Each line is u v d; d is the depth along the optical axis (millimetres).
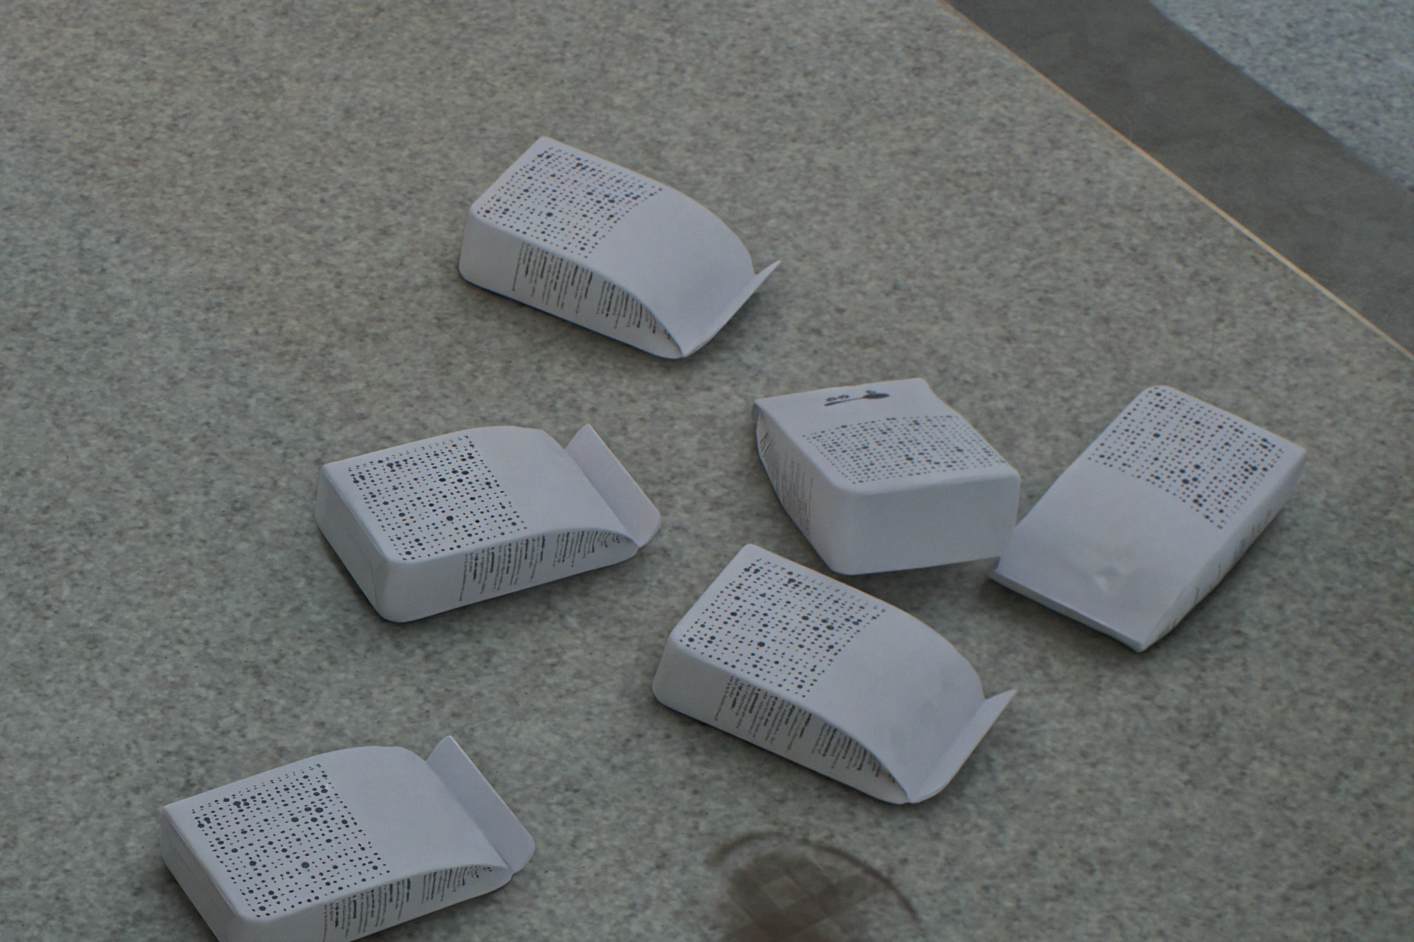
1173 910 1573
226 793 1542
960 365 1811
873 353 1818
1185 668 1670
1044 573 1674
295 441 1780
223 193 1910
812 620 1601
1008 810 1613
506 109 1954
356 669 1676
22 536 1738
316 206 1901
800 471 1681
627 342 1812
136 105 1961
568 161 1822
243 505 1751
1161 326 1829
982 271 1859
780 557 1633
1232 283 1850
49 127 1949
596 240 1781
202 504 1751
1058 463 1763
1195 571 1641
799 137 1935
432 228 1888
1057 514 1665
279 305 1849
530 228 1786
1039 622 1691
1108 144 1927
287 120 1950
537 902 1581
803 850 1599
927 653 1606
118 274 1867
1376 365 1807
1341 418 1781
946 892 1582
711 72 1973
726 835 1605
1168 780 1624
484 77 1973
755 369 1811
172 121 1951
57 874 1595
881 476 1631
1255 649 1677
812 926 1569
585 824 1611
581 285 1788
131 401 1802
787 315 1838
